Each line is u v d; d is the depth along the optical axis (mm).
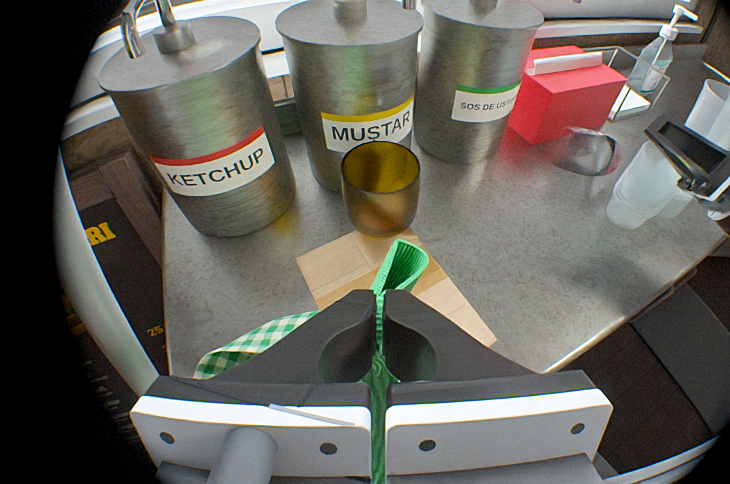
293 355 80
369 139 333
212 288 304
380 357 140
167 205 364
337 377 95
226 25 270
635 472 57
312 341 87
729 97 731
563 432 56
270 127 304
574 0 247
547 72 459
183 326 277
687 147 249
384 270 162
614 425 1023
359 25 279
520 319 312
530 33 332
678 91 692
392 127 338
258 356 78
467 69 347
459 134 412
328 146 340
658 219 414
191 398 51
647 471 57
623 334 1243
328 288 312
